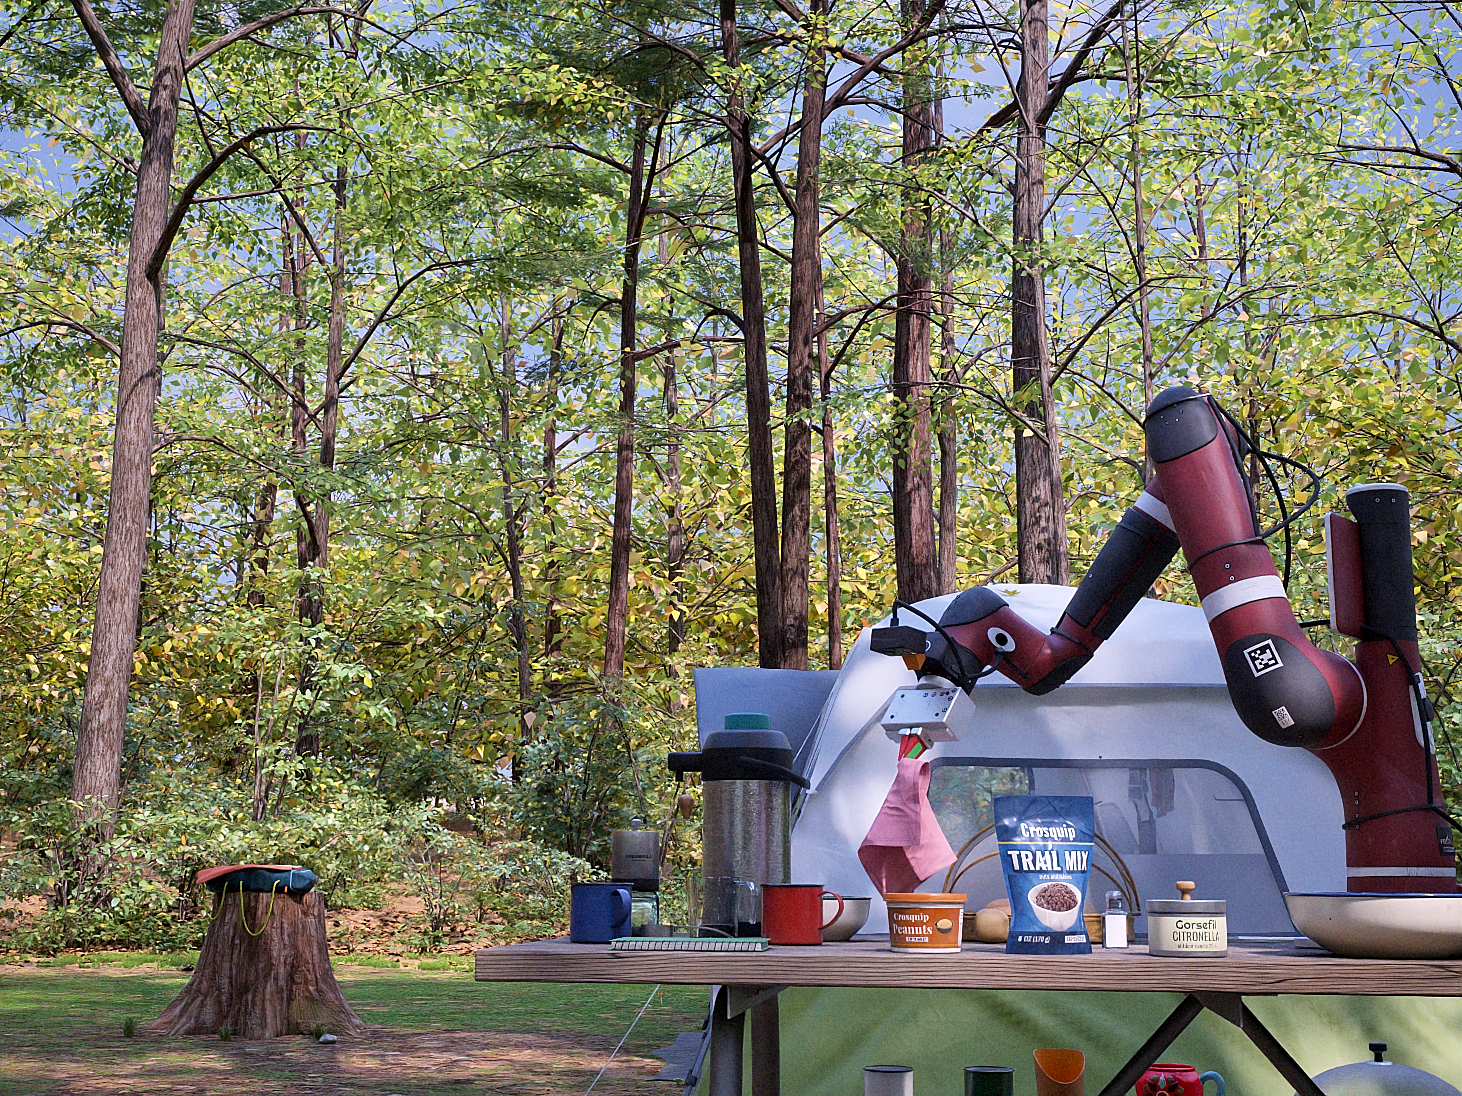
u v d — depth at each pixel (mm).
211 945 9502
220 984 9424
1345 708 2312
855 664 6692
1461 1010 6011
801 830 6319
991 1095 2978
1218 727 6629
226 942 9482
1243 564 2311
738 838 2700
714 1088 2223
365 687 34303
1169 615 7027
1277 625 2280
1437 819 2315
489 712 37264
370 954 18386
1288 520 2349
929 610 7018
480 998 12217
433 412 46816
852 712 6562
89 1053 8325
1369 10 35330
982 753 6559
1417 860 2293
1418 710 2341
